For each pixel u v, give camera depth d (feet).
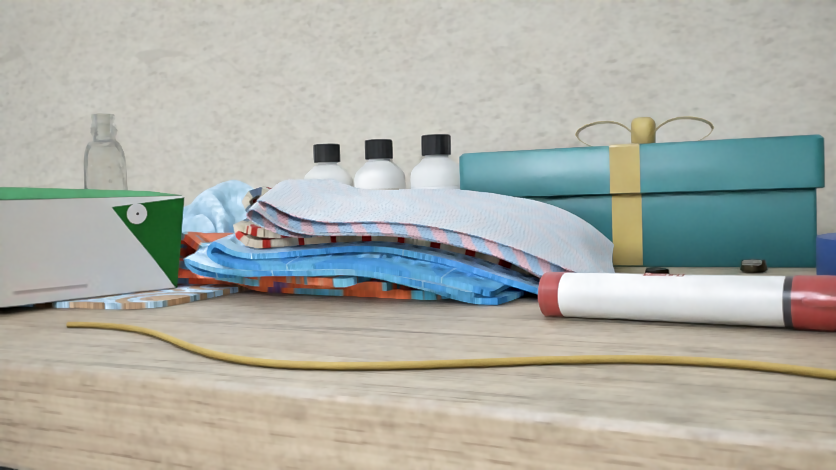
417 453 0.644
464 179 1.807
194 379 0.751
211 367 0.796
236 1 3.195
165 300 1.280
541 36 2.648
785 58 2.329
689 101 2.452
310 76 3.059
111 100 3.526
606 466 0.576
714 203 1.620
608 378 0.695
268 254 1.335
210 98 3.280
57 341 0.981
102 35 3.529
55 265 1.297
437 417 0.634
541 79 2.656
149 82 3.422
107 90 3.534
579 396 0.637
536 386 0.675
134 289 1.396
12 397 0.859
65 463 0.828
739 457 0.535
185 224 2.072
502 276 1.218
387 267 1.230
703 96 2.434
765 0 2.344
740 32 2.379
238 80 3.212
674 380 0.681
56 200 1.289
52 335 1.029
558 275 1.038
